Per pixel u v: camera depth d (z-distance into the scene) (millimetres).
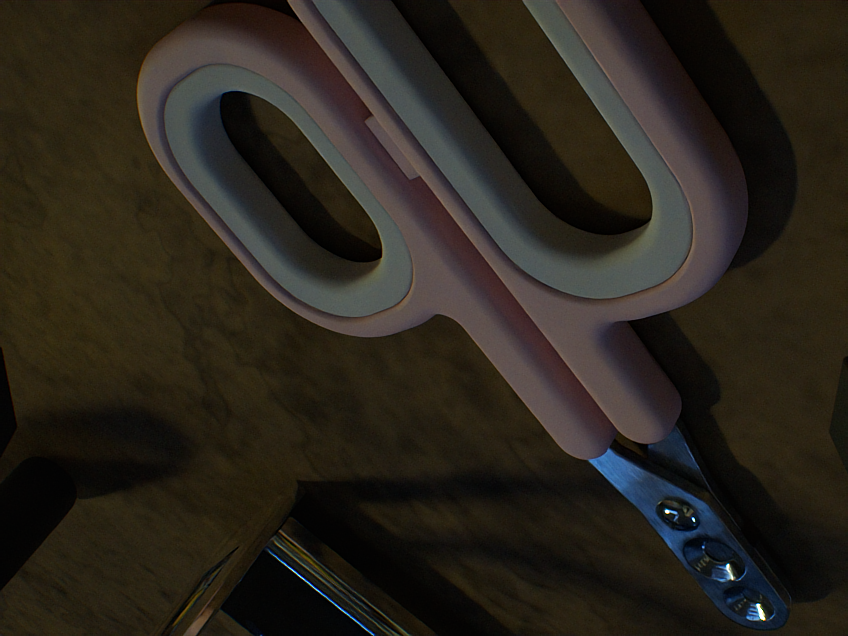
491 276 168
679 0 134
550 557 218
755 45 134
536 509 210
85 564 308
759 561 187
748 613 196
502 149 159
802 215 147
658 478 181
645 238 149
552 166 157
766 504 185
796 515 184
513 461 203
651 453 181
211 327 212
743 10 132
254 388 220
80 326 230
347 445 220
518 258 159
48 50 181
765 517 187
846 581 190
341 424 216
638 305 156
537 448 198
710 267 147
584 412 176
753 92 138
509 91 152
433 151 153
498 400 194
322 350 204
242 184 176
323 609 237
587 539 210
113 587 310
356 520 236
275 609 246
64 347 238
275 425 225
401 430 210
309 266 180
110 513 280
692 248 146
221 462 243
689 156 137
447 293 169
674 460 180
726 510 183
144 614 314
